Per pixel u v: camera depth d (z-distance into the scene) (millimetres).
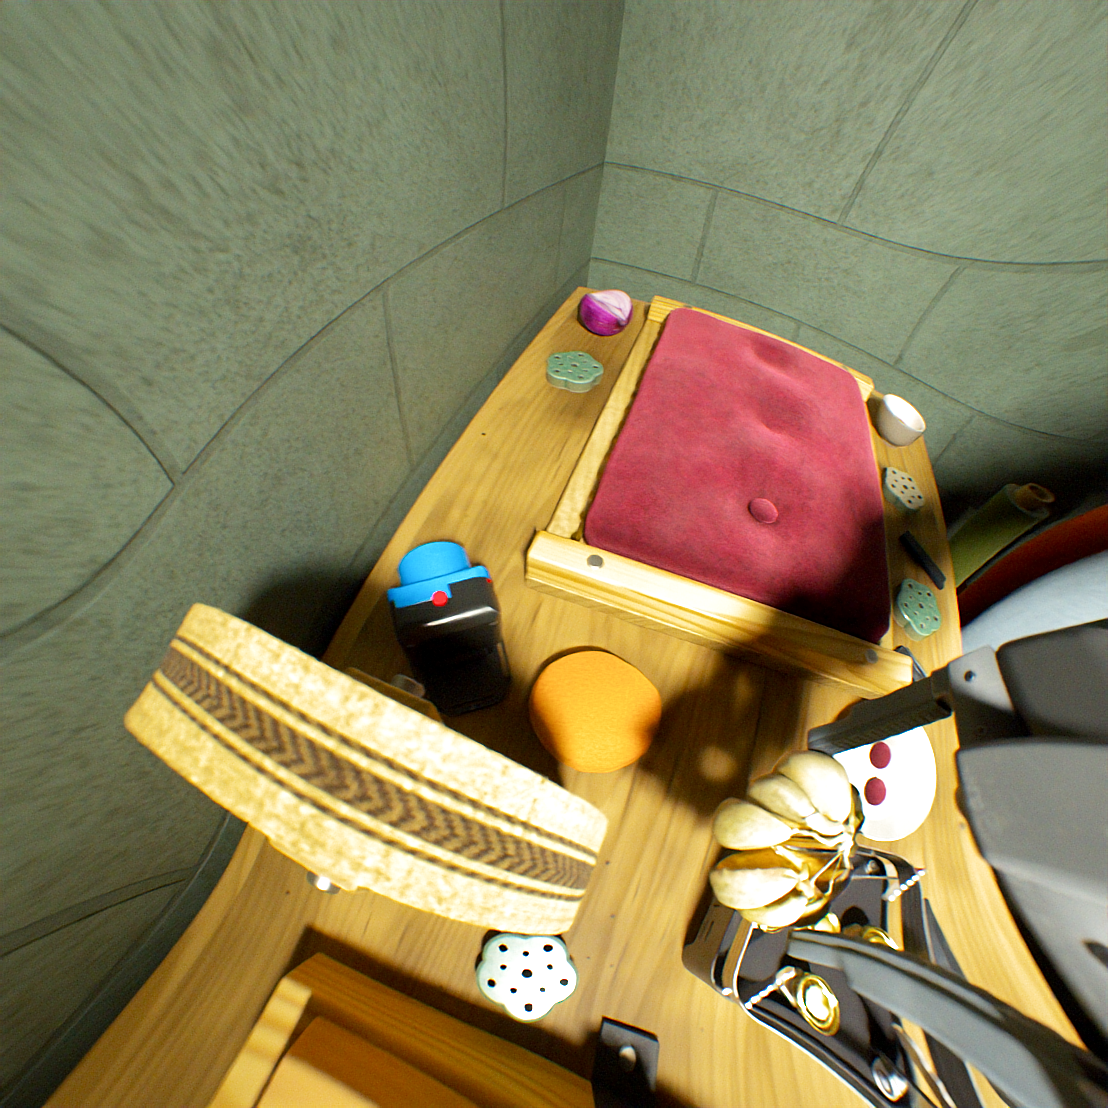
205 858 262
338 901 267
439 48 235
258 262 179
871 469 449
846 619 361
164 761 213
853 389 533
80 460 140
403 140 230
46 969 203
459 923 273
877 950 127
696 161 561
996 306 571
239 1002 231
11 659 143
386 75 207
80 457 140
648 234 702
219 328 175
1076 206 501
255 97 160
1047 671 113
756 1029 244
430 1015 224
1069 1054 102
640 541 380
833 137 495
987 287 558
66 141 127
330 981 216
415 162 248
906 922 222
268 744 105
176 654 127
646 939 276
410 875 105
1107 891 84
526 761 343
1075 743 92
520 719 359
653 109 524
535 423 525
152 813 213
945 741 364
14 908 180
